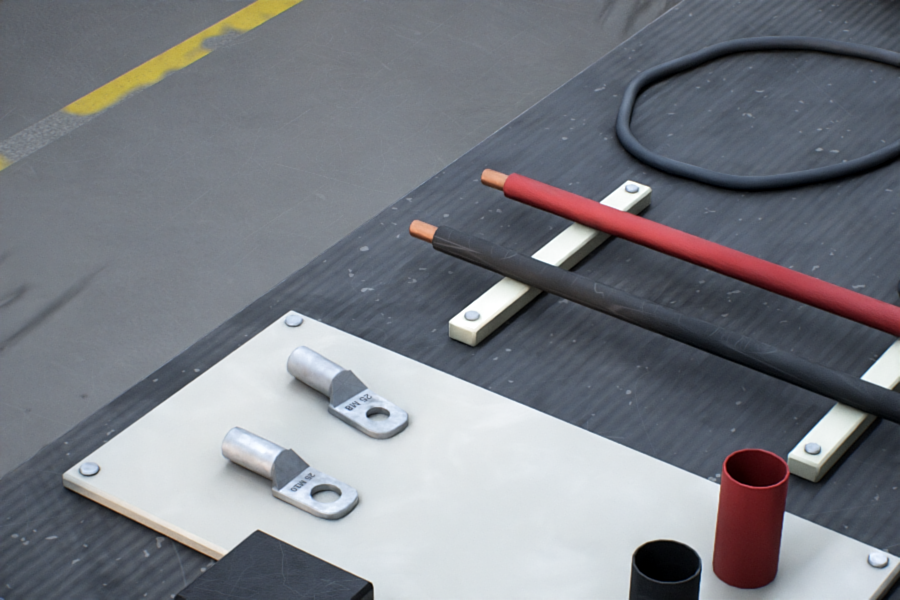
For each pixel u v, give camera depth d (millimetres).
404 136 2825
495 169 935
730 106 986
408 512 731
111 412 785
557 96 991
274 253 2584
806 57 1028
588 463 755
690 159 945
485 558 712
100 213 2652
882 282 866
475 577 704
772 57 1027
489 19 3113
